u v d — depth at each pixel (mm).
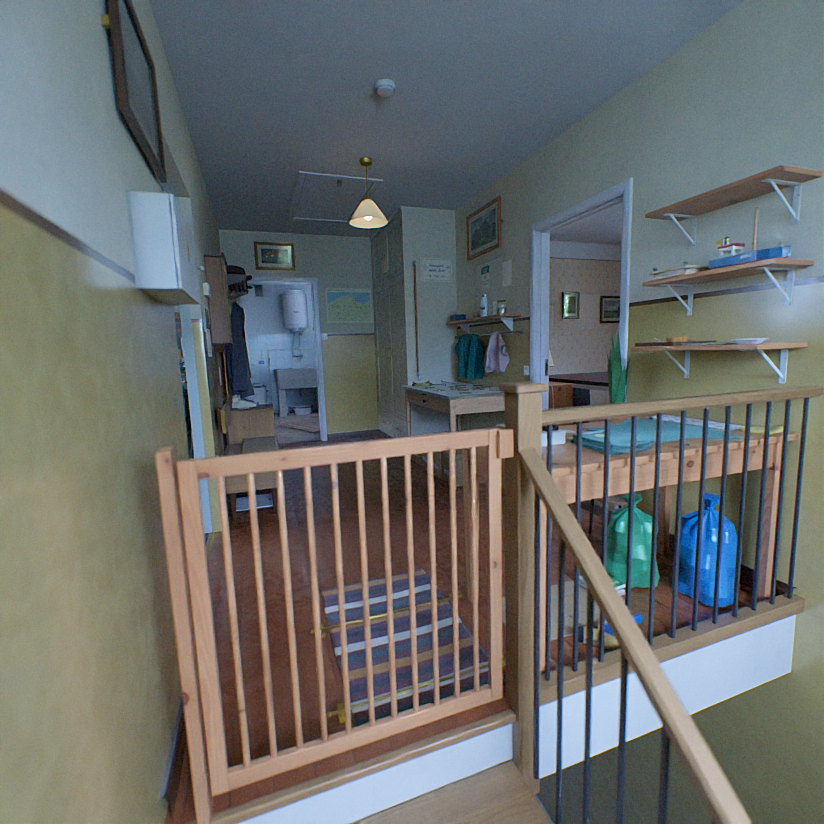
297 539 2714
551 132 2986
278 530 2862
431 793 1316
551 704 1450
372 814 1374
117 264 1064
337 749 1190
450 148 3176
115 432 953
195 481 992
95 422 843
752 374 1959
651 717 1627
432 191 4032
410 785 1297
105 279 967
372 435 5911
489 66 2261
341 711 1378
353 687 1489
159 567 1231
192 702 1026
